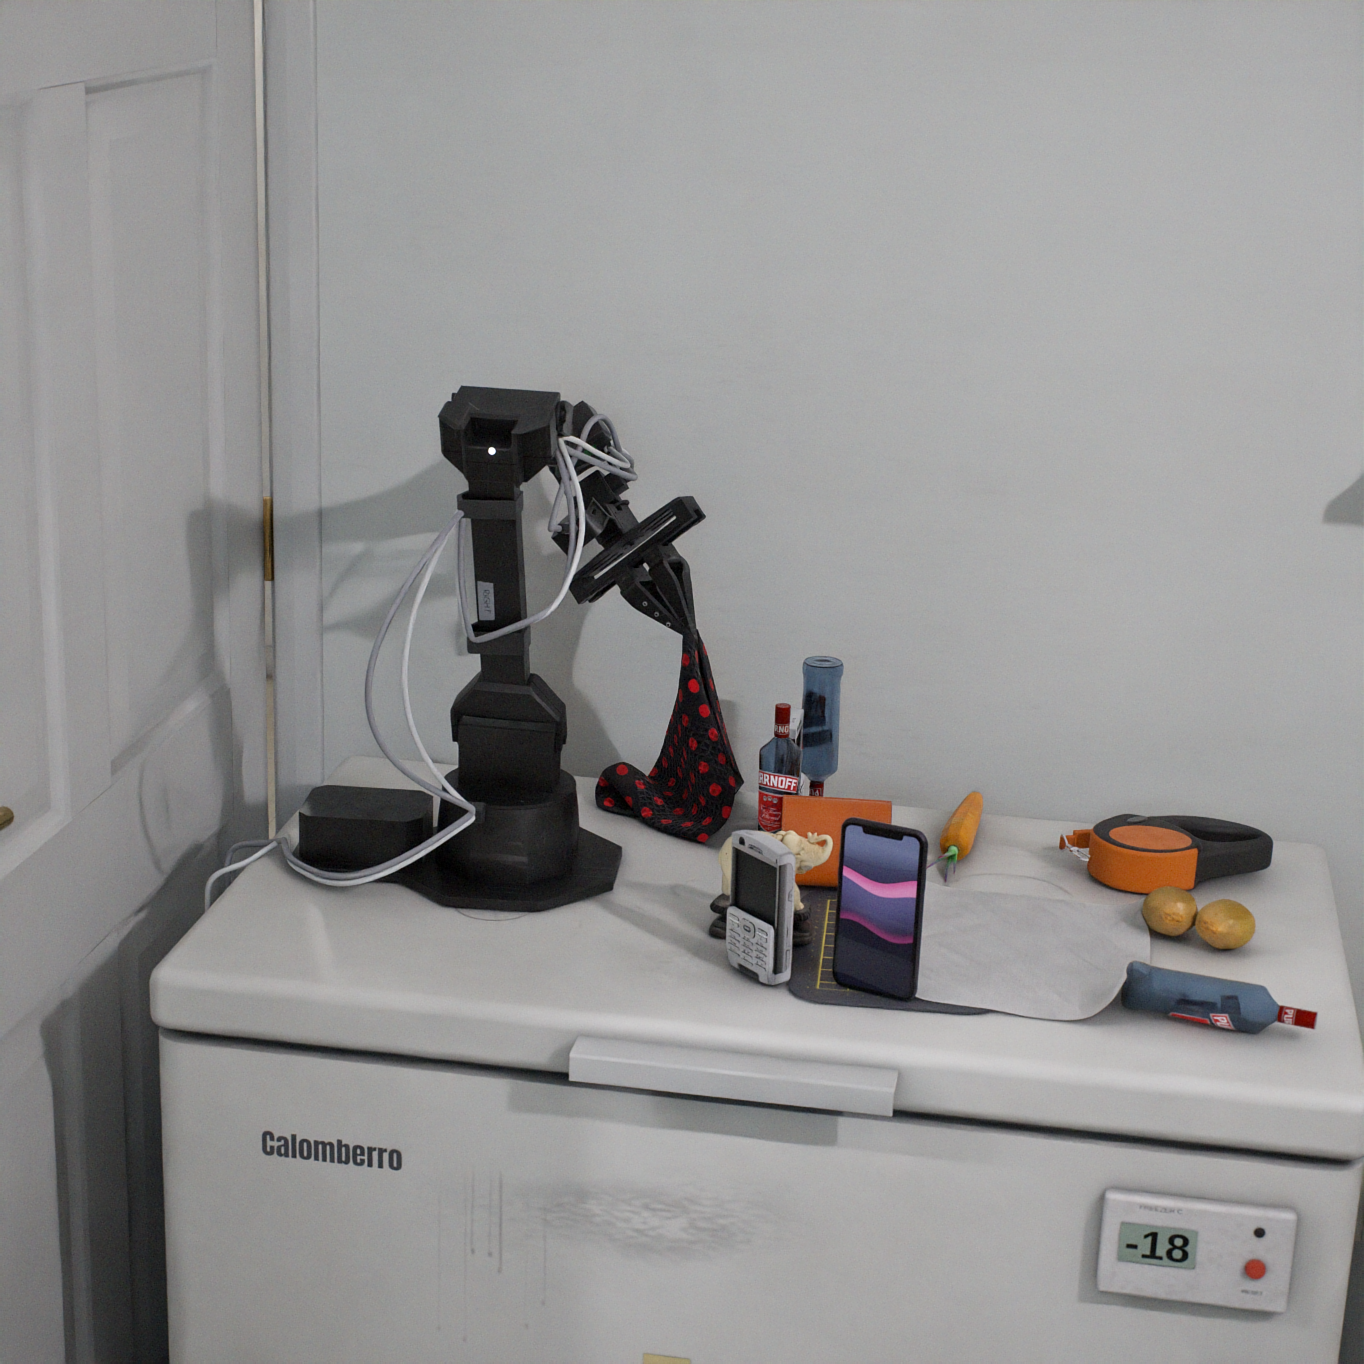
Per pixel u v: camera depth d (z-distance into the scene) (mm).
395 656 2670
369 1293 2157
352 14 2475
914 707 2588
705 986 2102
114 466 2261
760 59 2420
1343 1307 2023
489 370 2559
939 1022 2051
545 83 2462
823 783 2489
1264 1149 1974
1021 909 2276
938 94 2401
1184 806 2569
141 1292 2516
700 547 2576
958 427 2493
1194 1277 2002
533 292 2527
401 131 2501
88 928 2283
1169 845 2320
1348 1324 2711
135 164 2241
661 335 2517
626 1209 2089
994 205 2423
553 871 2287
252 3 2478
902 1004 2073
